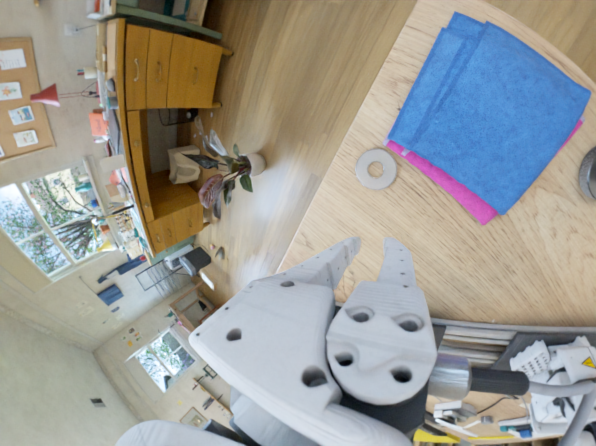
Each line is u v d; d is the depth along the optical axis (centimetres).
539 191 10.3
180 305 330.6
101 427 87.4
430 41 10.1
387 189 18.2
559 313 11.5
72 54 49.2
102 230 139.2
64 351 118.4
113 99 57.7
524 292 13.7
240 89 106.1
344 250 9.9
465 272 17.0
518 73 7.1
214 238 213.4
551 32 23.1
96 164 109.8
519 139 9.1
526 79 7.0
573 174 7.9
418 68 11.7
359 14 56.9
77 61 54.6
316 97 87.2
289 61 83.3
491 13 6.4
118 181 107.3
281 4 67.1
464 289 17.8
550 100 6.5
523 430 16.6
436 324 19.3
